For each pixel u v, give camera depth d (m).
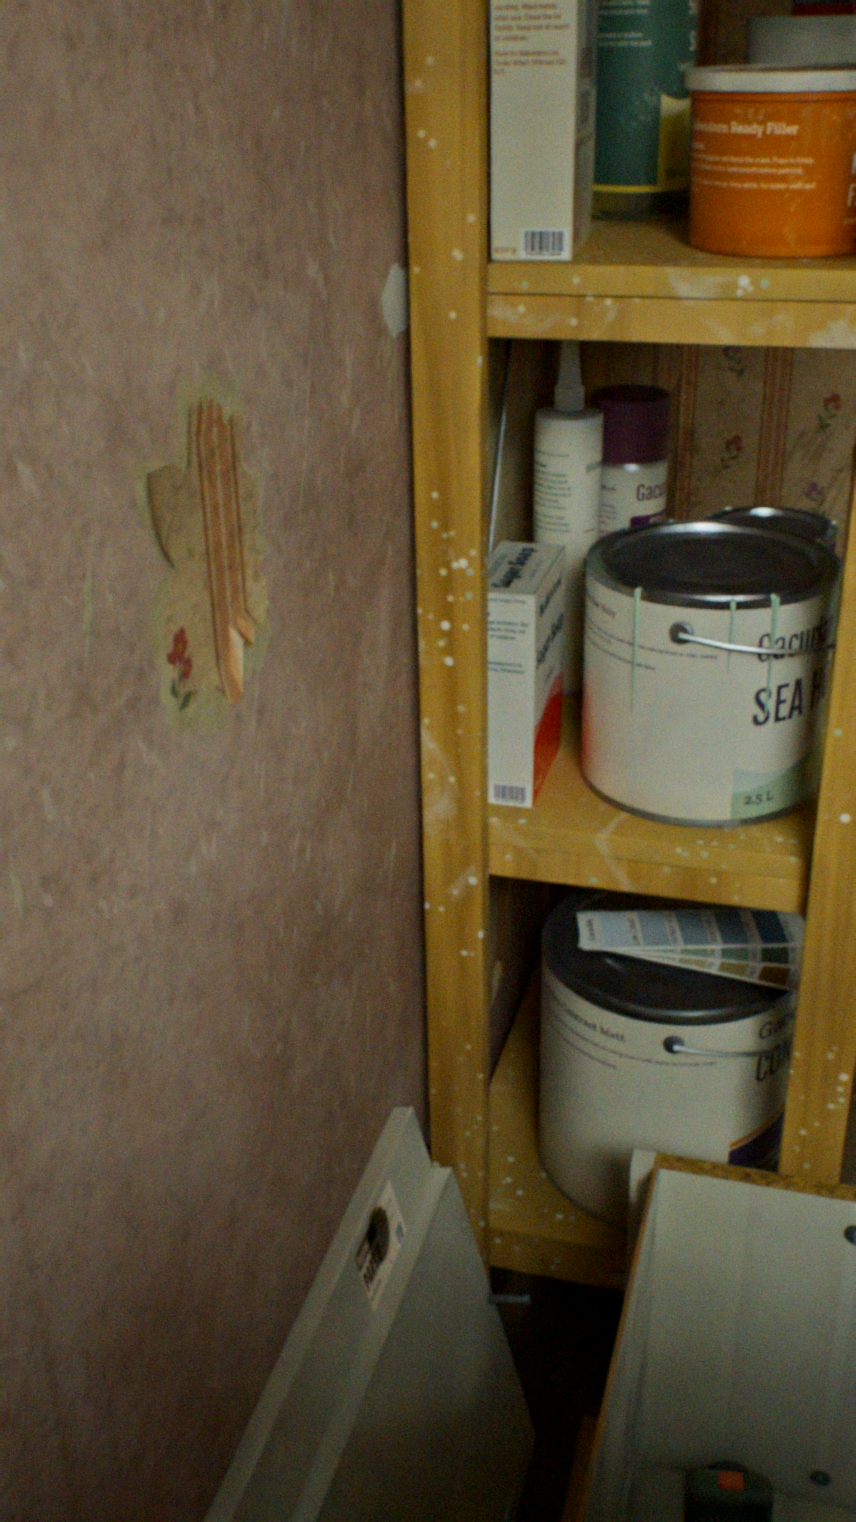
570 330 0.827
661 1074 1.058
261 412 0.659
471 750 0.938
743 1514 0.999
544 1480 1.078
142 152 0.529
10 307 0.458
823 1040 0.959
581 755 1.038
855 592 0.827
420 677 0.925
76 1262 0.571
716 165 0.810
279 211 0.655
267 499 0.677
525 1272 1.255
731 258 0.819
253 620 0.663
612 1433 0.825
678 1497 1.042
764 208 0.802
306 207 0.685
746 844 0.948
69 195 0.484
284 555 0.705
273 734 0.716
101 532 0.529
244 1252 0.753
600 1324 1.204
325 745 0.792
